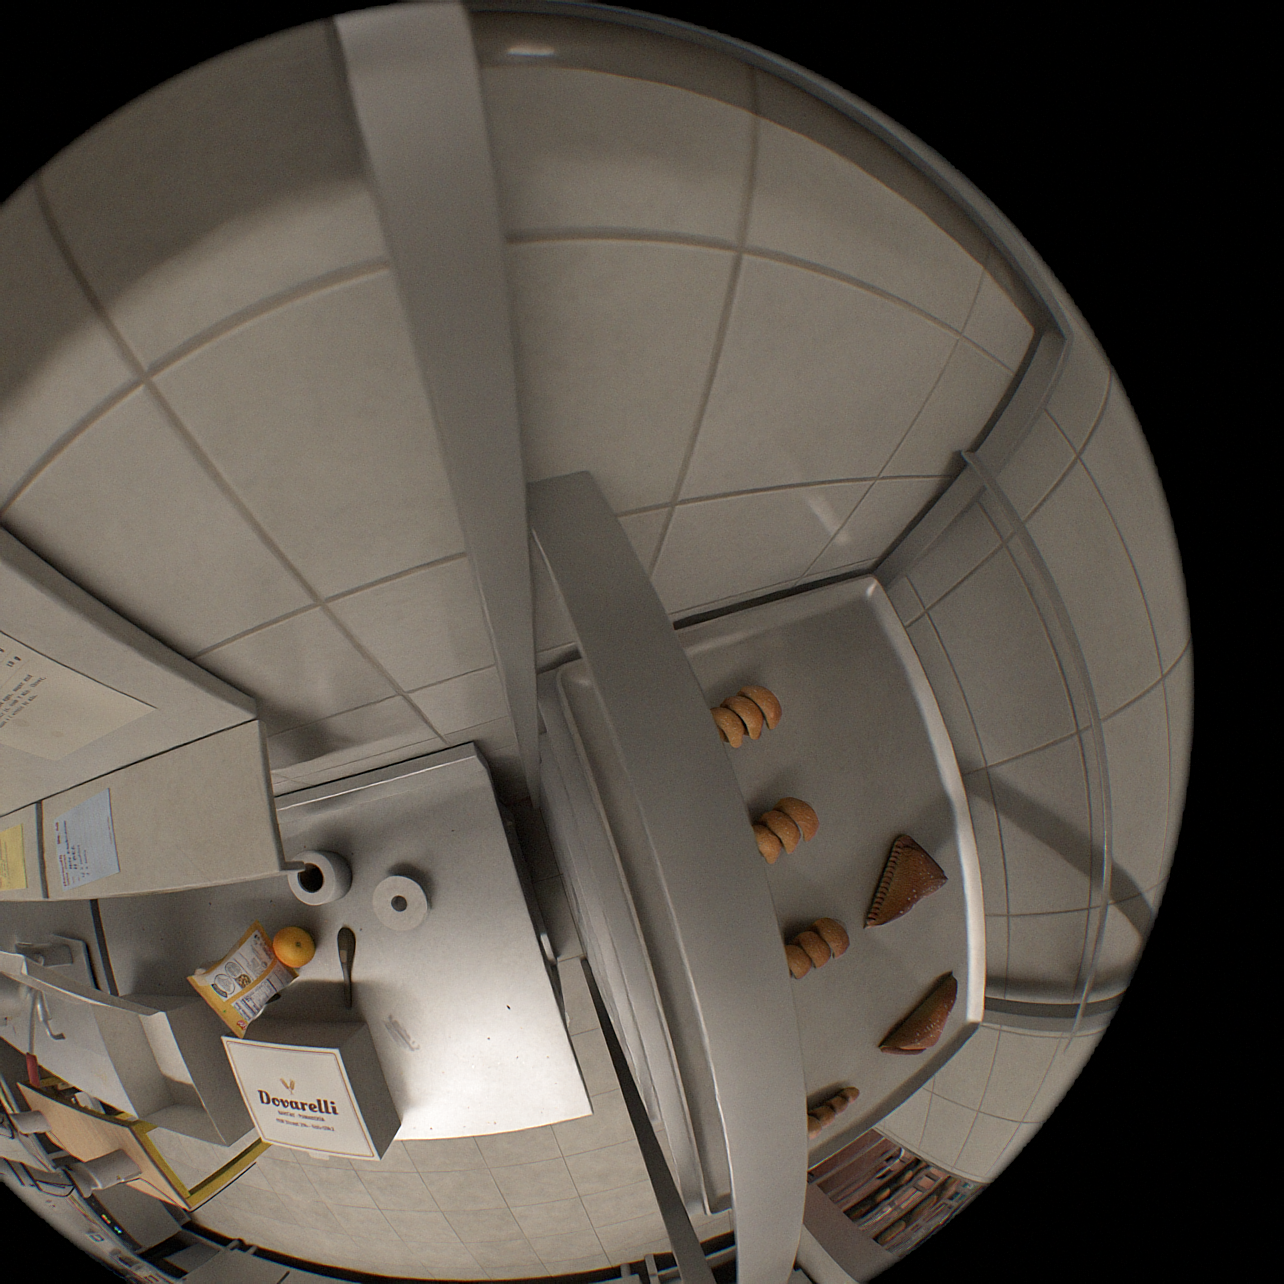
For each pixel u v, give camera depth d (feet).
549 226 0.244
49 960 1.513
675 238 0.255
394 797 2.078
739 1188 0.216
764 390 0.476
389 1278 1.989
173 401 0.298
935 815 0.925
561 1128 3.434
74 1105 1.255
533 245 0.264
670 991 0.903
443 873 1.938
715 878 0.375
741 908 0.361
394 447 0.475
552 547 0.514
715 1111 0.740
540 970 1.745
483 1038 1.645
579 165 0.175
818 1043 0.760
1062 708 0.485
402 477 0.524
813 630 1.187
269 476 0.446
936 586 1.007
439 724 1.508
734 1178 0.227
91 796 0.895
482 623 0.952
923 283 0.195
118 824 0.859
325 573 0.651
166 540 0.458
